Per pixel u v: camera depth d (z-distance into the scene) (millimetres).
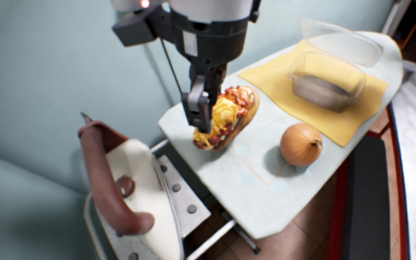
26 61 196
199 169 331
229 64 513
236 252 1020
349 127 397
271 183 323
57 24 199
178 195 316
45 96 238
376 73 528
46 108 248
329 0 620
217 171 331
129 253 258
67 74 246
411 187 432
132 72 329
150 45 321
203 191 923
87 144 205
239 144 363
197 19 124
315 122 400
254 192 313
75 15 208
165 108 450
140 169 275
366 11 910
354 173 964
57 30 203
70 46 227
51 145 286
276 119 400
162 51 348
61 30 207
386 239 781
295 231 1097
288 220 292
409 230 375
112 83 312
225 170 333
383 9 1074
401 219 416
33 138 255
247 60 554
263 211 297
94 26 234
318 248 1046
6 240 171
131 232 185
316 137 294
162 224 246
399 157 494
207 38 138
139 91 367
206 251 1013
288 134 299
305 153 292
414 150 496
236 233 1079
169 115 399
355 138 383
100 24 239
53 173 316
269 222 287
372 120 417
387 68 552
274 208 300
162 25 148
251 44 518
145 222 209
